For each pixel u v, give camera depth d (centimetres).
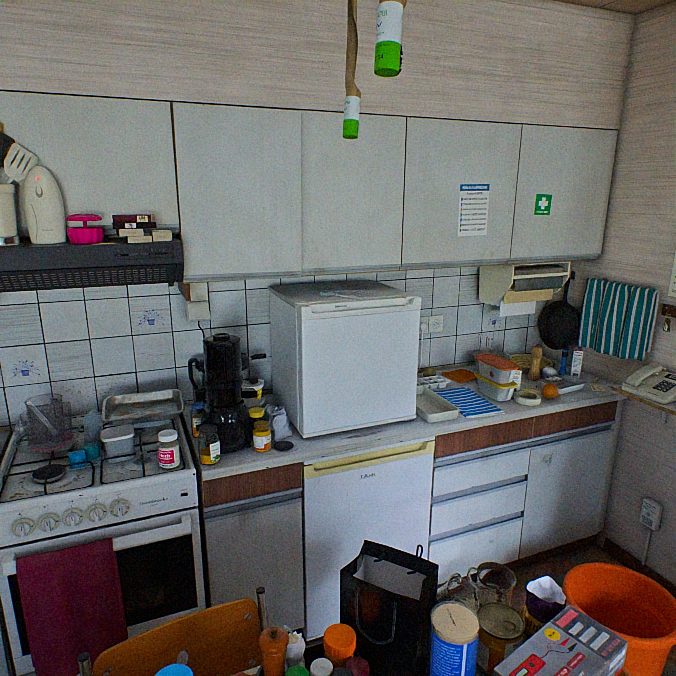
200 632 125.3
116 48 159.8
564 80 223.6
